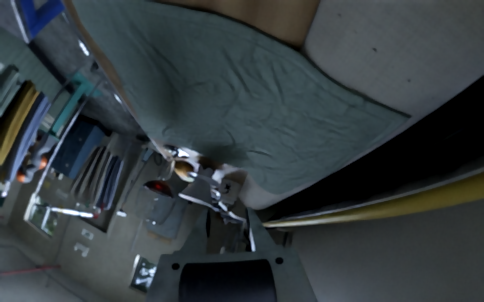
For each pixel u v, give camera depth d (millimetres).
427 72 94
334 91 155
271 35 155
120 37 191
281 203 975
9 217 2711
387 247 389
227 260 131
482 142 108
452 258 213
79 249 2868
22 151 881
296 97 200
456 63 78
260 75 204
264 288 92
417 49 86
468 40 62
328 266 615
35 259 2364
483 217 181
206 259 132
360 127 171
